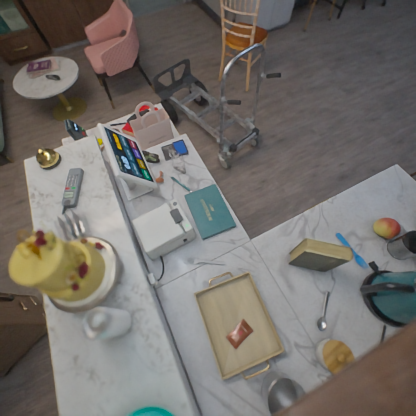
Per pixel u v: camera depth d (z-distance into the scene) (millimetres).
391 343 385
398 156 2186
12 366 1526
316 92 2635
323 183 2080
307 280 865
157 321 642
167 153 1163
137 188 1071
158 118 1144
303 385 722
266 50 3043
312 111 2498
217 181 2131
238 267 897
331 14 3256
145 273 790
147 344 618
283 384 721
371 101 2536
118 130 1367
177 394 566
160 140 1265
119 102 2678
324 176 2114
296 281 865
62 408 563
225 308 825
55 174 889
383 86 2640
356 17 3325
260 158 2233
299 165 2179
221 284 857
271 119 2464
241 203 2018
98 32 2383
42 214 811
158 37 3282
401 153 2201
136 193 1058
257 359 750
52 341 629
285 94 2637
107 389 576
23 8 2756
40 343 1580
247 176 2144
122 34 3354
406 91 2587
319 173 2131
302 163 2189
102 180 868
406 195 1011
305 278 868
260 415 693
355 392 357
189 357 766
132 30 2117
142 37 3298
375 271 870
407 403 349
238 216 1963
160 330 632
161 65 2974
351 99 2562
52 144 2417
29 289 1747
